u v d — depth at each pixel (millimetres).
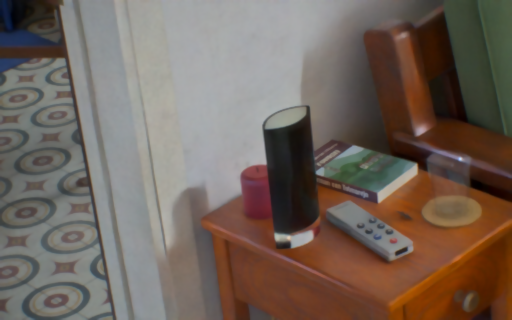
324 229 2234
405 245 2133
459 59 2431
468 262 2169
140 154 2193
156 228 2262
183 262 2323
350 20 2461
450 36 2427
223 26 2248
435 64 2462
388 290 2063
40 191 3717
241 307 2376
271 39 2334
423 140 2411
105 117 2220
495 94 2416
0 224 3583
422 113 2429
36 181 3769
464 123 2450
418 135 2427
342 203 2261
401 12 2553
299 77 2409
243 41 2289
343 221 2212
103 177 2279
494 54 2395
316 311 2201
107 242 2354
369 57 2430
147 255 2297
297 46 2383
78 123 2803
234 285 2344
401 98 2412
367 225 2192
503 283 2258
